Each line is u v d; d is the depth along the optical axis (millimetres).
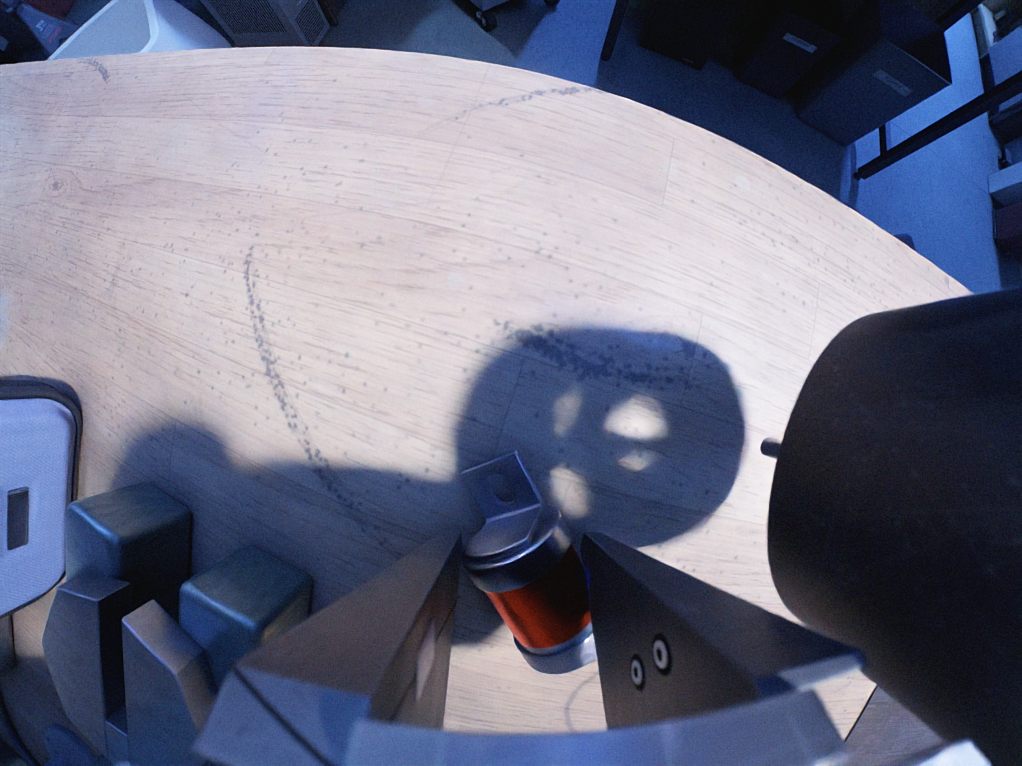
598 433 135
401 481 135
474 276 136
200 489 136
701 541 133
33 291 140
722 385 134
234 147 140
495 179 137
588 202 137
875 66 622
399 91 139
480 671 132
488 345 136
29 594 102
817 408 55
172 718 74
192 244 139
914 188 936
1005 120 872
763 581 132
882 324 51
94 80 144
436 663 64
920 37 598
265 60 141
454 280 137
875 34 569
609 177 137
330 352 136
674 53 928
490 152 138
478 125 138
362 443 135
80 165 142
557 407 135
